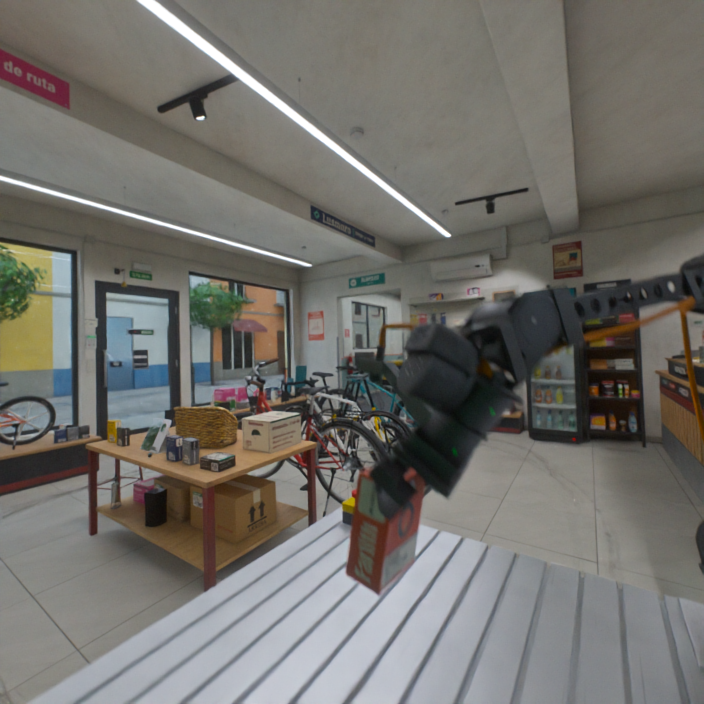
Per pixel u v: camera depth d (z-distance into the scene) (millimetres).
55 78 2134
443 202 4262
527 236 5013
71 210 4189
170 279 5179
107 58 2076
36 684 1298
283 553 793
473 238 5438
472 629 564
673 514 2441
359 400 8461
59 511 2768
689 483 2703
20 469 3223
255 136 2862
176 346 5240
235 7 1792
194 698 464
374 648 533
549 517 2448
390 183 3230
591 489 2900
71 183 3544
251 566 748
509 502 2701
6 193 3717
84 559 2099
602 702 444
